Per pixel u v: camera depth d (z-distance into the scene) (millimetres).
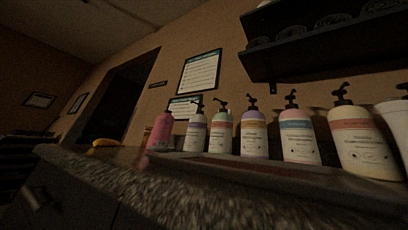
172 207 112
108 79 2069
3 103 1870
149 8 1530
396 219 93
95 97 1895
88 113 1804
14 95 1956
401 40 348
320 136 420
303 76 535
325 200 109
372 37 346
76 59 2616
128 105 3388
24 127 1996
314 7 498
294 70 516
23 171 1554
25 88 2048
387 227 82
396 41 352
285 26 584
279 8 511
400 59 412
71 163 243
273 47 406
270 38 654
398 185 207
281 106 522
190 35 1222
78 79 2605
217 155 355
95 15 1673
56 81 2343
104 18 1706
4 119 1862
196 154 362
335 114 330
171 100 885
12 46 1994
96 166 200
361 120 292
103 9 1585
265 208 92
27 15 1750
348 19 355
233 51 819
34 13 1712
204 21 1216
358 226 78
